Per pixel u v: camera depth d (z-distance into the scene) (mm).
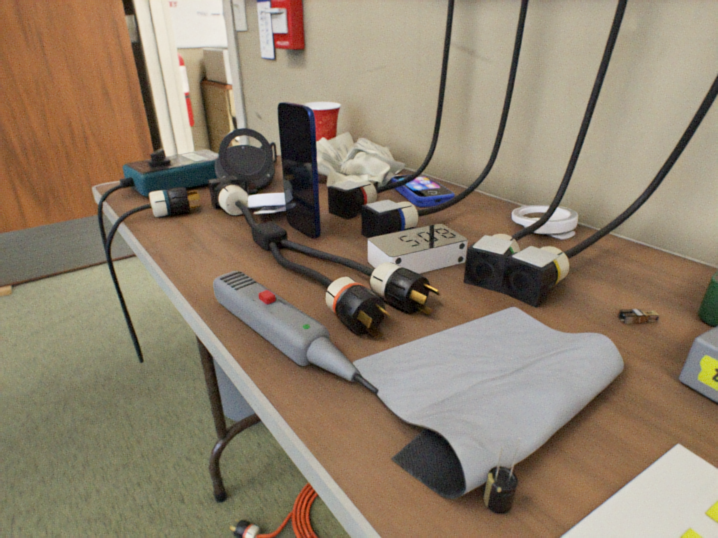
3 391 1491
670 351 393
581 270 526
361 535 257
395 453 299
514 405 304
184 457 1264
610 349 359
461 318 438
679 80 520
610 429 316
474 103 751
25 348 1694
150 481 1196
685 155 536
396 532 251
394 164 814
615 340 407
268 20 1167
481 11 693
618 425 320
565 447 303
